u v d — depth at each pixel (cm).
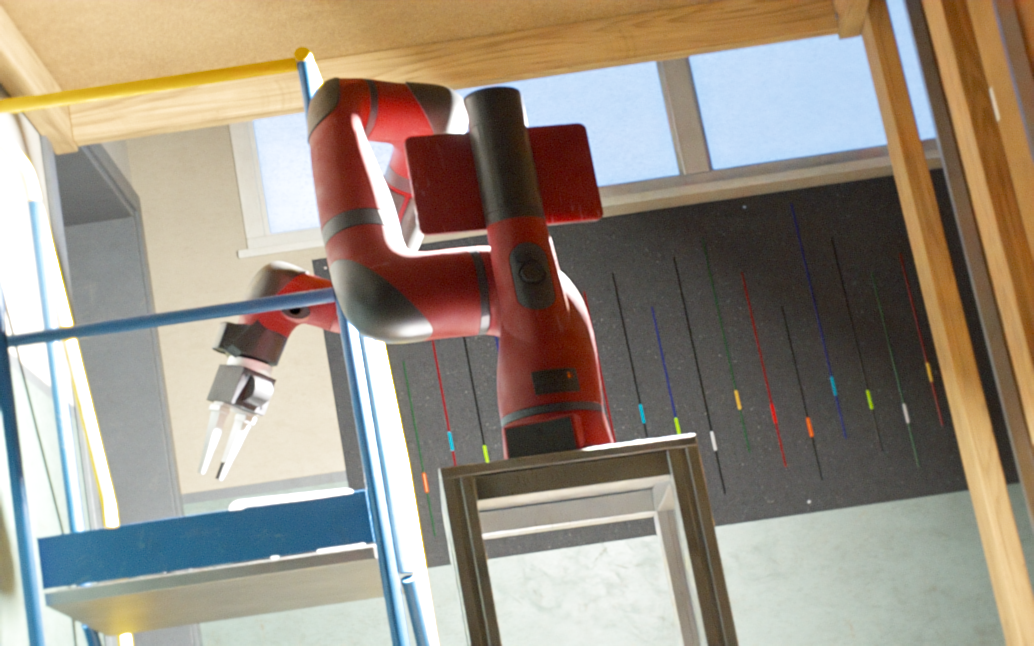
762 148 601.8
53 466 443.6
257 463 578.2
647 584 565.1
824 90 605.3
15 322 434.4
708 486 570.6
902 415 573.0
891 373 576.1
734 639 300.2
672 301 584.0
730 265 585.8
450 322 332.0
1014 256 395.3
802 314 581.4
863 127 602.0
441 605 566.1
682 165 599.3
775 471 570.8
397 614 355.8
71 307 482.4
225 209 597.1
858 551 564.7
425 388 581.0
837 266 584.2
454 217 333.9
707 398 576.7
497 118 333.6
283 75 499.8
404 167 365.4
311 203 603.8
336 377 582.9
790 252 586.0
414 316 329.9
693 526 304.4
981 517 464.4
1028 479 470.6
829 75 606.4
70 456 405.3
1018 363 400.2
